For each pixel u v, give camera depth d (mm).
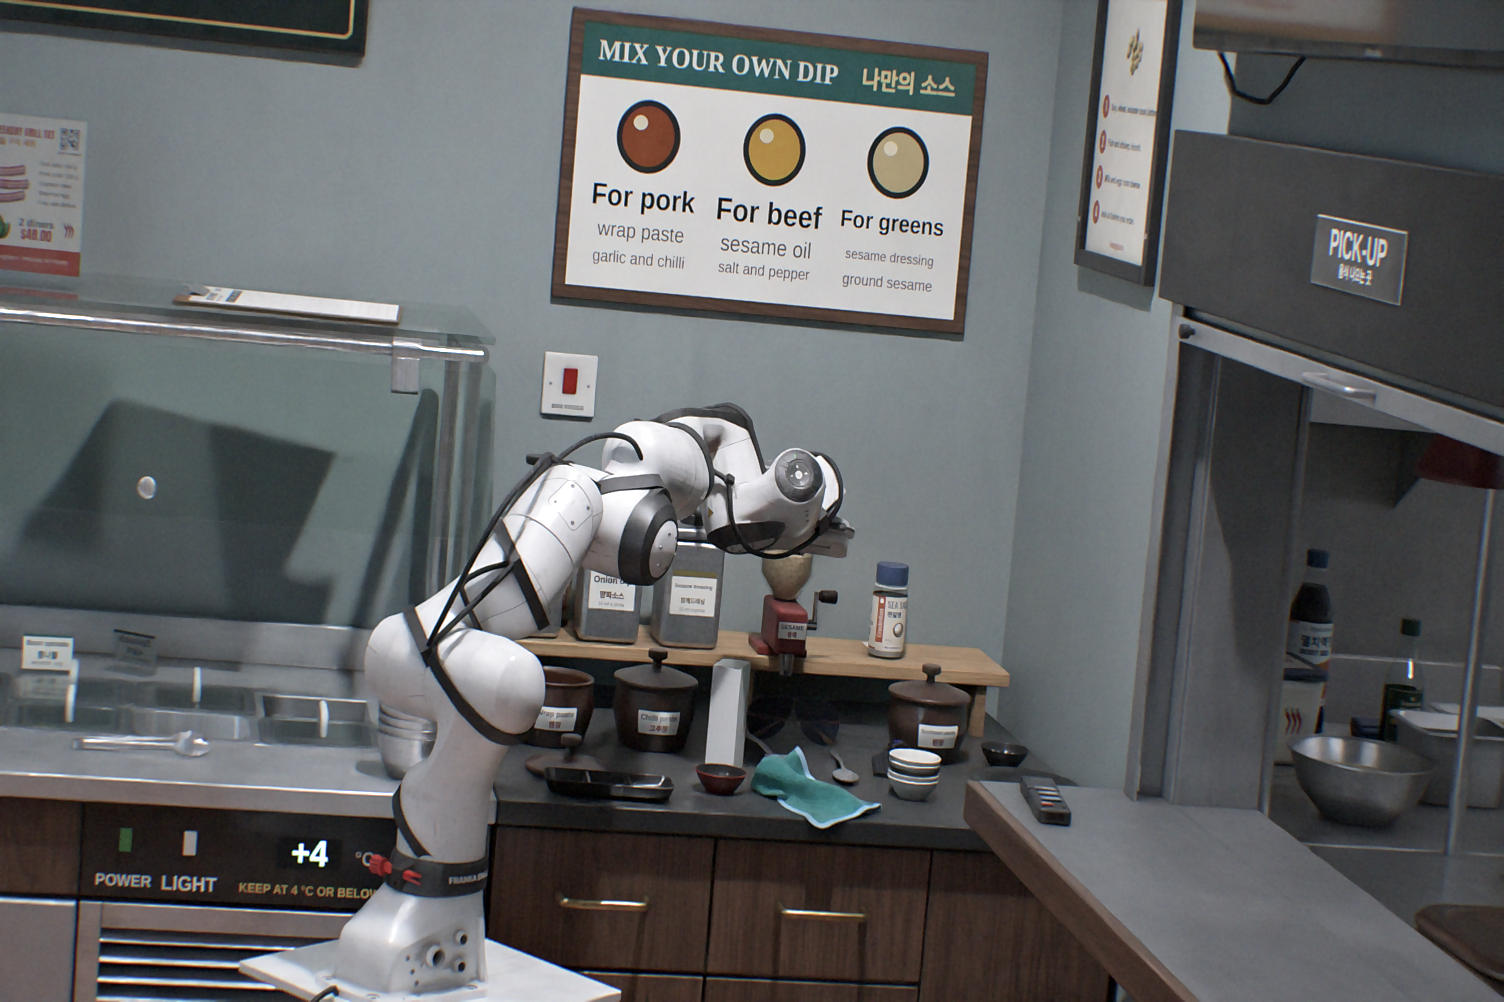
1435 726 4603
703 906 4102
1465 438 3085
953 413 4846
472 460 4707
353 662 4689
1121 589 4340
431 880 3619
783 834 4095
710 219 4717
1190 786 4068
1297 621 4864
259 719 4311
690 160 4700
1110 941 3450
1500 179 3028
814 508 4196
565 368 4701
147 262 4574
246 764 4053
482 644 3593
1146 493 4258
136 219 4563
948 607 4885
